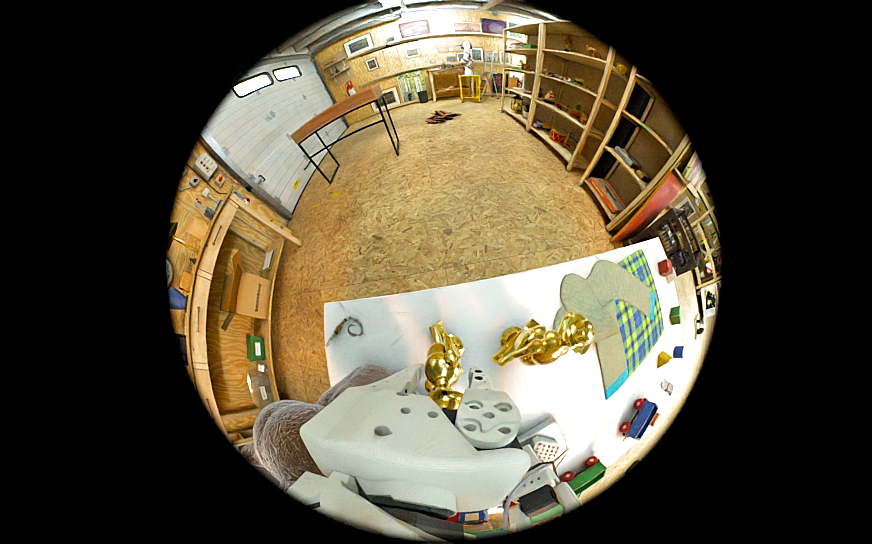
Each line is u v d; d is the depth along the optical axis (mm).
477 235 881
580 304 184
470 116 1605
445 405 71
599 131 596
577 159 950
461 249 863
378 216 1036
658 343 102
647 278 163
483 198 974
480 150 1199
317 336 780
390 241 943
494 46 923
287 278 994
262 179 786
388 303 232
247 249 732
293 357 734
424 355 199
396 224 985
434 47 1034
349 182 1291
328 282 907
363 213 1075
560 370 161
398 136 1548
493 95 2241
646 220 474
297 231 1189
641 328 135
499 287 220
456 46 1015
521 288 215
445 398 76
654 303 136
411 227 959
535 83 699
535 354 100
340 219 1101
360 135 1889
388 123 1891
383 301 234
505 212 916
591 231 793
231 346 364
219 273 392
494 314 208
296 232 1187
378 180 1205
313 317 831
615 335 150
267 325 640
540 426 125
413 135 1491
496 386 170
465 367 187
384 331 217
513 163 1090
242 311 449
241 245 656
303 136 727
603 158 743
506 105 1843
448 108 1869
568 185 955
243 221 658
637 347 125
